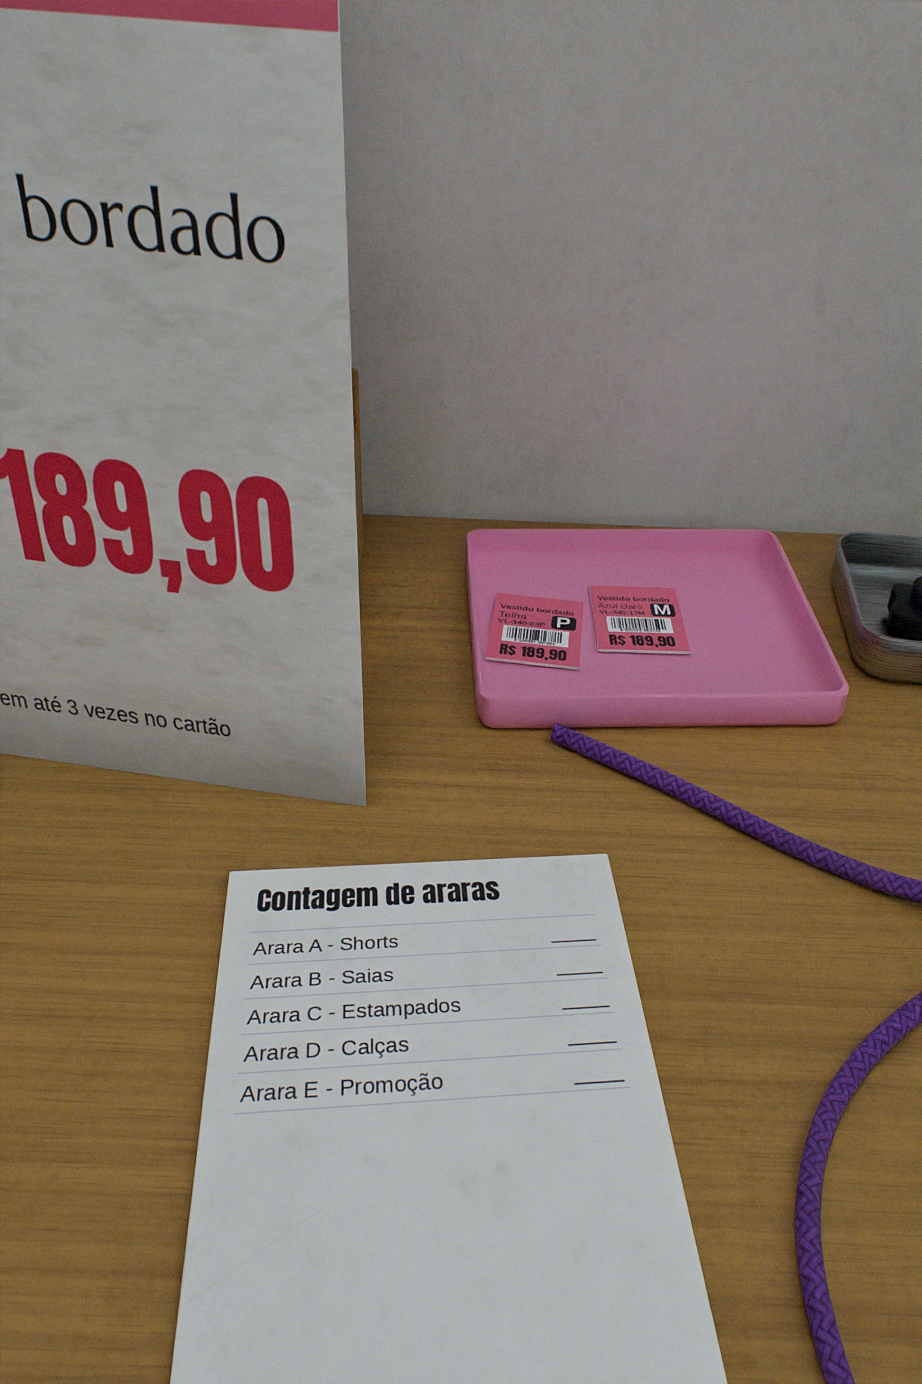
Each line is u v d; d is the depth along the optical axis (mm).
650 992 380
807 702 481
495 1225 313
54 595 414
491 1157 329
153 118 322
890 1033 362
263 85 313
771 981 385
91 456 382
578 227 538
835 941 399
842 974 389
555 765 465
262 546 389
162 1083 348
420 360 574
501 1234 311
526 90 508
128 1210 318
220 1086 343
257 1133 332
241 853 422
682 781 448
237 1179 321
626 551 583
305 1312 294
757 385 577
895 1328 300
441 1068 350
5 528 403
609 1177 325
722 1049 364
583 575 570
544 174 526
